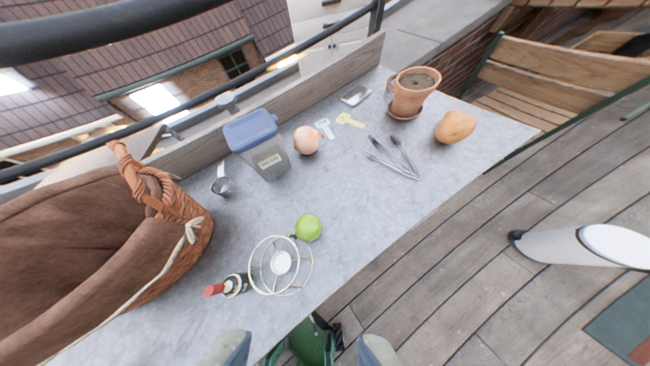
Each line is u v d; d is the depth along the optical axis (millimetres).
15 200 283
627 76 540
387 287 1001
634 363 810
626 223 1020
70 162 1284
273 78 2196
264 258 342
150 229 231
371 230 336
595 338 841
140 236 225
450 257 1028
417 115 443
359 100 516
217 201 427
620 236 771
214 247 370
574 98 622
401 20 2455
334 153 445
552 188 1139
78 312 205
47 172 1812
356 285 1027
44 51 359
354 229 342
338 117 507
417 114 455
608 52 1508
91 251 348
